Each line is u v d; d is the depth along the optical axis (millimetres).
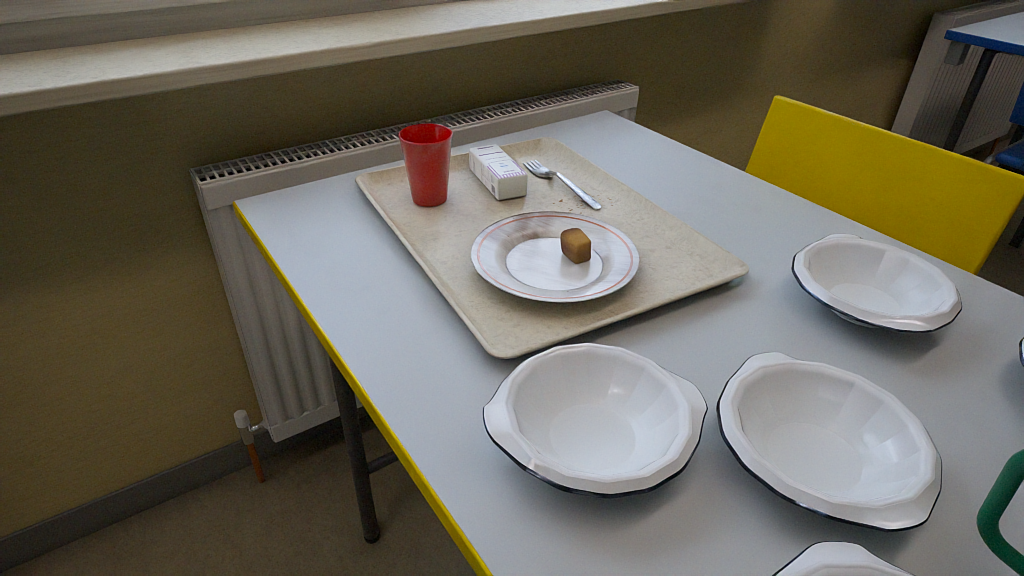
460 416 572
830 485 509
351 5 1141
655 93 1599
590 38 1401
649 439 536
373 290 729
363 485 1181
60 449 1173
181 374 1238
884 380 620
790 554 466
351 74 1140
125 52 921
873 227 943
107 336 1121
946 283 683
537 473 476
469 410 578
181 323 1187
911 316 631
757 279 760
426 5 1211
